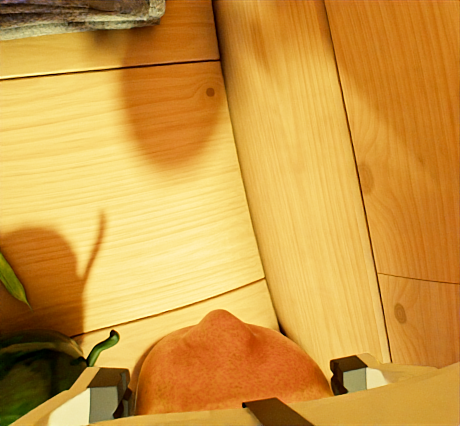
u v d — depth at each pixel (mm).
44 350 135
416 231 172
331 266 220
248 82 268
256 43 257
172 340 113
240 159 287
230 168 277
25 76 198
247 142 276
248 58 266
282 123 243
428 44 161
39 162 193
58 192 197
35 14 164
